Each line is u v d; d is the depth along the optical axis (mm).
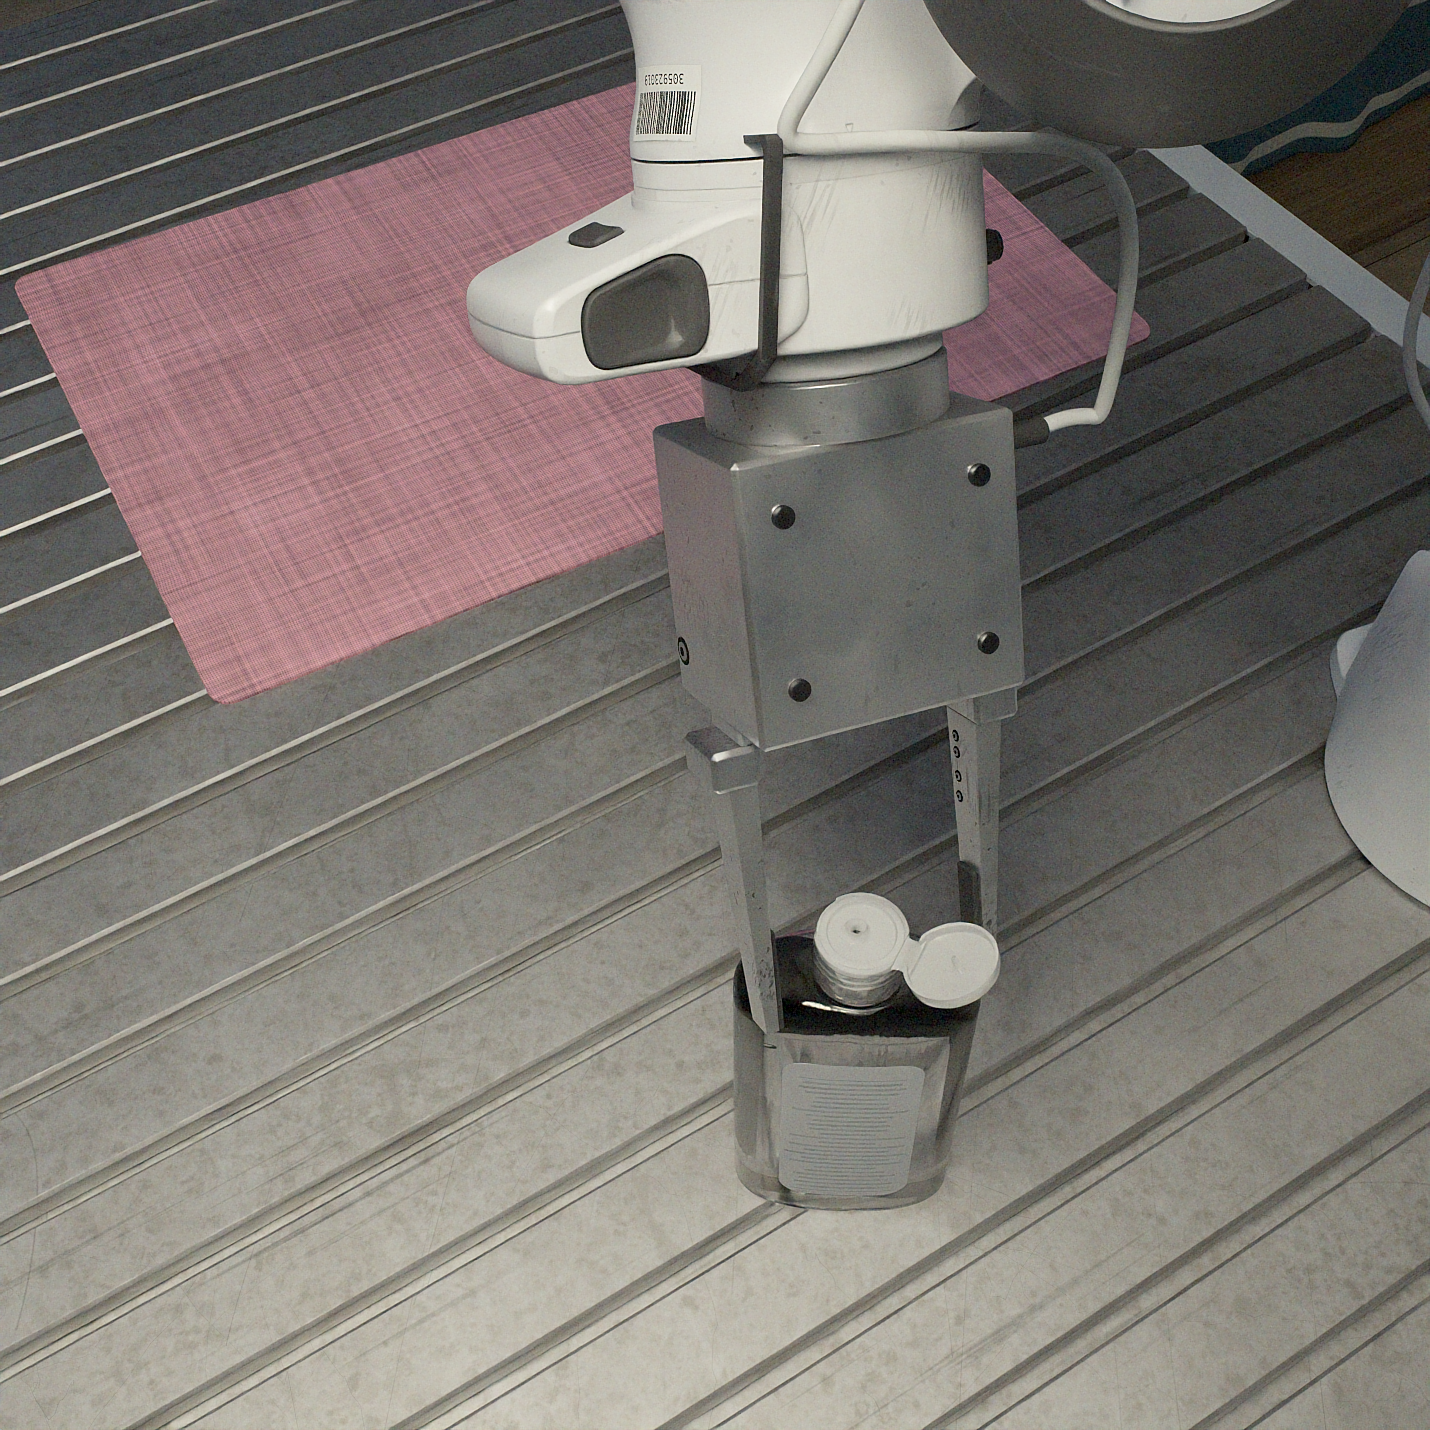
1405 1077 684
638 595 845
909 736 784
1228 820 770
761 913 523
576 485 876
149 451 892
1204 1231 648
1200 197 1011
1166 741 781
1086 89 344
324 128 1058
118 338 944
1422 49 2082
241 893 738
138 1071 690
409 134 1061
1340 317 948
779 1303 633
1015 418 913
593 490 874
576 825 772
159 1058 693
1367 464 882
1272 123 2013
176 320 952
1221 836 751
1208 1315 630
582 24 1131
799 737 484
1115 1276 638
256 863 749
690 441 481
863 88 423
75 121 1064
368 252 985
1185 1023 698
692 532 491
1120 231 475
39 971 721
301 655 812
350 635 819
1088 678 803
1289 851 746
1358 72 2006
